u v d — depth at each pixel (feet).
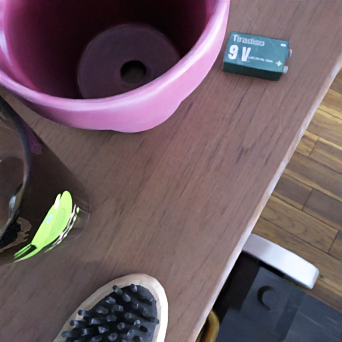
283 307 2.967
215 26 0.653
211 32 0.651
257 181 1.011
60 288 0.994
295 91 1.051
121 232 1.010
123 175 1.040
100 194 1.035
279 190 3.828
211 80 1.075
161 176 1.032
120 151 1.054
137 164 1.043
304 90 1.050
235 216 0.997
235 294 3.072
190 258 0.985
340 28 1.076
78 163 1.056
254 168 1.018
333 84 4.001
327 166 3.842
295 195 3.808
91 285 0.990
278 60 1.011
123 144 1.057
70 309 0.983
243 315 3.040
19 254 0.666
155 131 1.058
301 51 1.072
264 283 3.009
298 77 1.058
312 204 3.781
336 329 3.044
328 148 3.875
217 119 1.052
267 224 3.773
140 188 1.030
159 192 1.024
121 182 1.037
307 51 1.070
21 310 0.991
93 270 0.997
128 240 1.005
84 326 0.918
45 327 0.979
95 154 1.058
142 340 0.869
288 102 1.046
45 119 1.088
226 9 0.671
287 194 3.815
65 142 1.071
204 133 1.047
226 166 1.024
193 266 0.980
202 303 0.962
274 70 1.008
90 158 1.056
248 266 3.107
